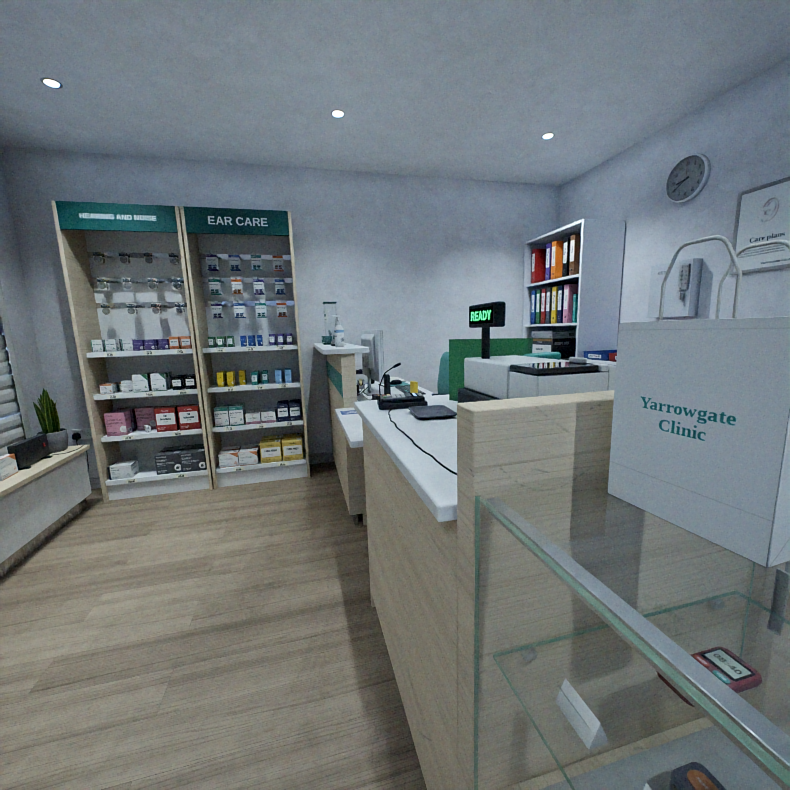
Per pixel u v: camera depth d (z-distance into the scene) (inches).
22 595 69.76
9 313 100.05
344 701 47.82
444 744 29.24
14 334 101.25
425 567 30.77
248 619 62.12
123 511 102.46
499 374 33.70
